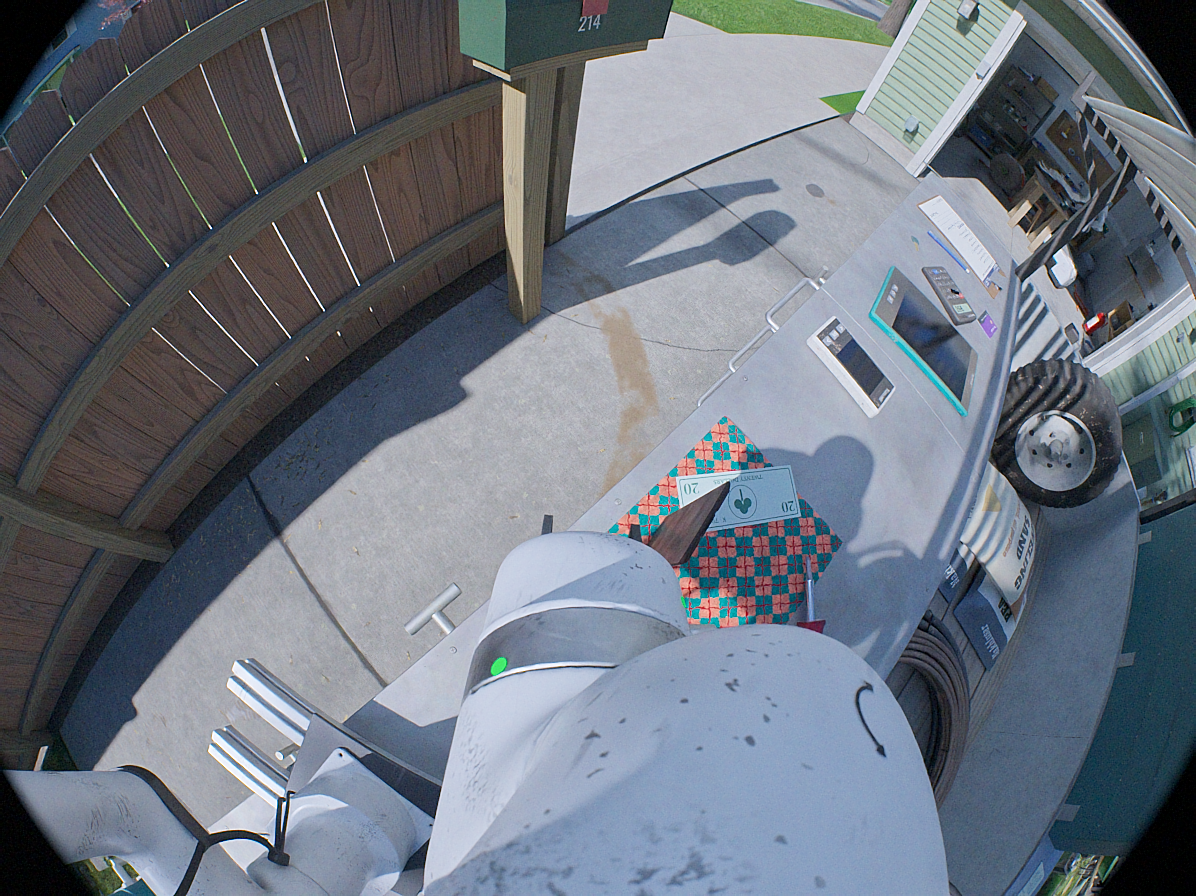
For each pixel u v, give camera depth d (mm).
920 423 592
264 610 1203
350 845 216
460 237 1452
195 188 589
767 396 563
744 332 1800
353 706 1156
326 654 1199
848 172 2470
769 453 536
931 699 923
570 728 52
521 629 114
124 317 604
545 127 895
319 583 1273
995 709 915
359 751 328
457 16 716
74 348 504
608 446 1559
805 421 559
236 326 991
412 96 864
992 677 971
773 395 565
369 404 1496
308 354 1340
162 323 746
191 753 918
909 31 1700
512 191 1081
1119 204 2224
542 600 136
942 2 1246
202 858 88
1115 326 2164
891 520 530
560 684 95
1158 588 455
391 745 372
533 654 105
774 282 1929
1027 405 983
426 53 768
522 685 97
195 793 845
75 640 809
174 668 1032
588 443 1554
